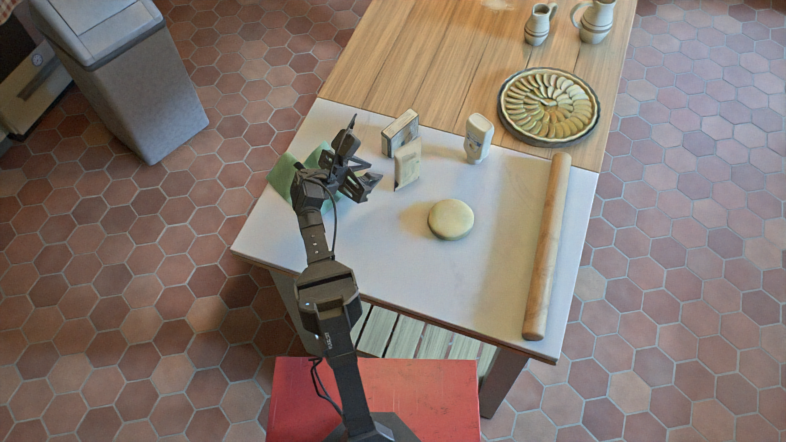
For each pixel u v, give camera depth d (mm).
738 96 2790
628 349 2141
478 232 1379
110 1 2075
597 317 2207
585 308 2227
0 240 2416
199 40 3039
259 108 2785
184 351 2157
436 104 1594
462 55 1694
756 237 2384
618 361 2118
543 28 1653
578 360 2122
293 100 2810
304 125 1560
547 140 1490
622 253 2352
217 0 3206
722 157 2600
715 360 2116
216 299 2264
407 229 1385
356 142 1142
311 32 3062
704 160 2593
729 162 2585
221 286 2293
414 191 1443
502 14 1785
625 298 2248
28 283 2310
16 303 2265
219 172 2589
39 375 2115
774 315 2205
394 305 1290
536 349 1227
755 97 2786
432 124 1557
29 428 2018
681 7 3131
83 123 2748
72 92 2853
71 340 2183
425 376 1197
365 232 1382
